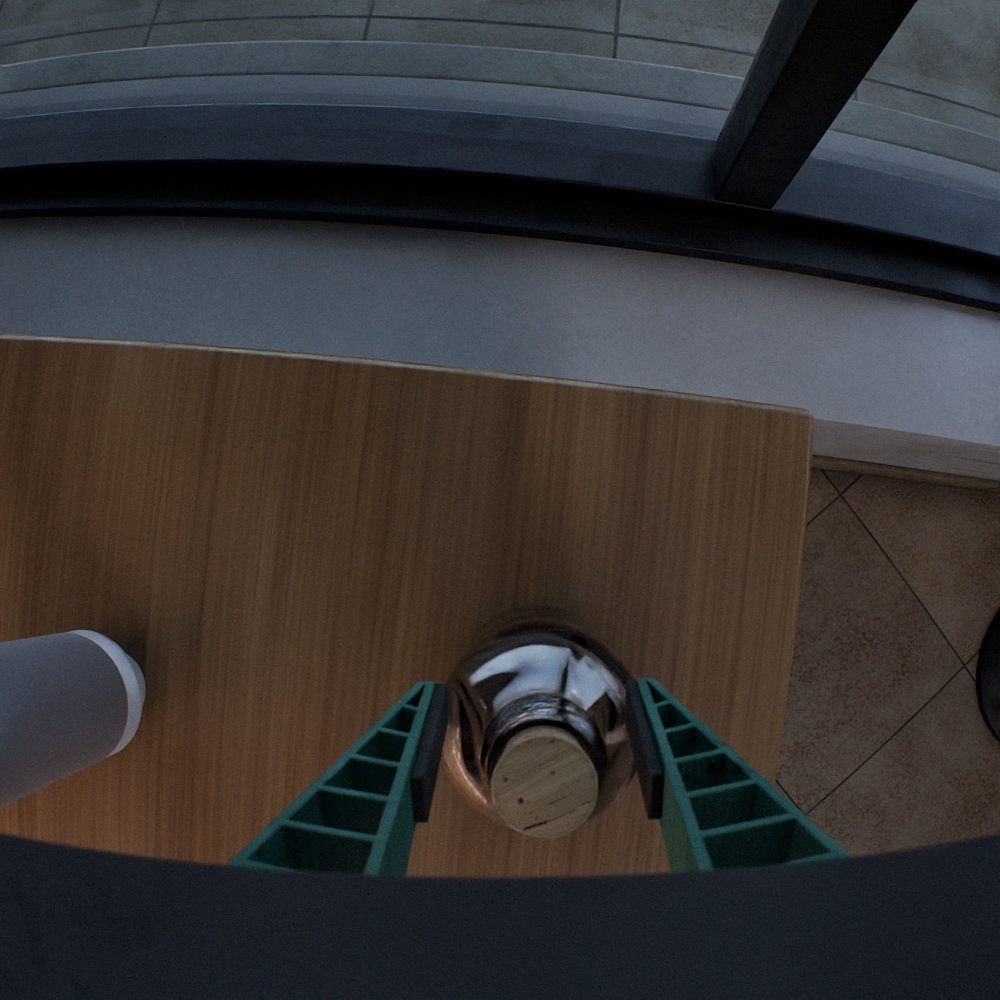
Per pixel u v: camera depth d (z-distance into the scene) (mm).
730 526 212
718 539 212
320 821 102
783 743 1089
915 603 1096
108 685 180
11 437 218
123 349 219
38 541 216
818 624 1097
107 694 179
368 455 215
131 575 215
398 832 97
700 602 211
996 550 1097
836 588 1100
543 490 214
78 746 164
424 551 214
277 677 212
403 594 213
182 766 211
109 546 215
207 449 216
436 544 214
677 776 103
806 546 1104
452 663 212
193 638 213
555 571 213
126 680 193
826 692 1091
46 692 154
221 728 212
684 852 91
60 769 158
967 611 1093
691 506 213
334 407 216
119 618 214
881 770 1083
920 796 1079
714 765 109
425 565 213
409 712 128
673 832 99
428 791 112
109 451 217
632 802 209
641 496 213
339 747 211
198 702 212
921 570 1098
